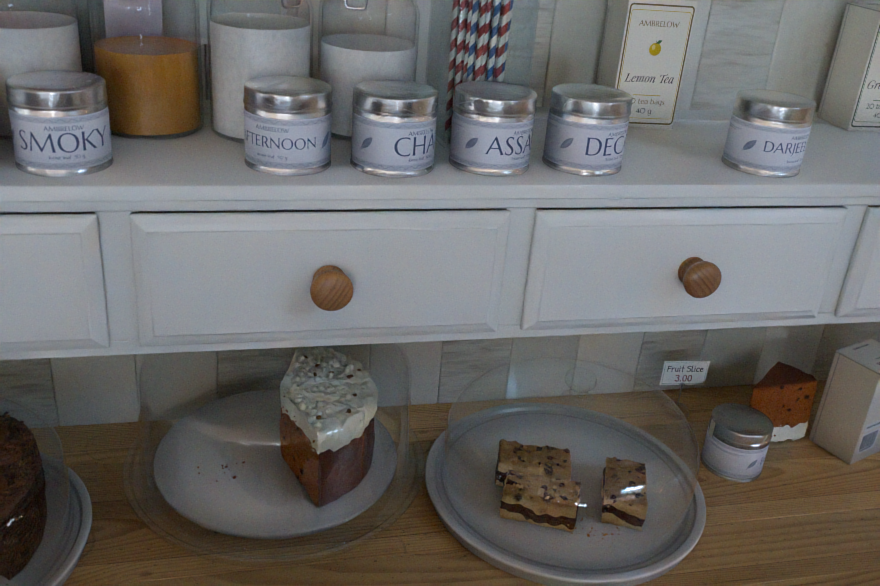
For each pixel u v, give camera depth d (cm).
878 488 106.5
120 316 73.0
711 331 120.6
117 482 97.0
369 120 72.2
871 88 99.2
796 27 103.2
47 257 68.1
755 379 126.2
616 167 79.2
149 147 76.4
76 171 68.3
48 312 70.1
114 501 94.2
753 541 96.1
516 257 78.8
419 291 76.7
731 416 106.0
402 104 71.1
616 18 92.1
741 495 103.3
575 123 76.6
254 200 70.6
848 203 83.7
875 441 111.8
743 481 105.4
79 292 69.9
